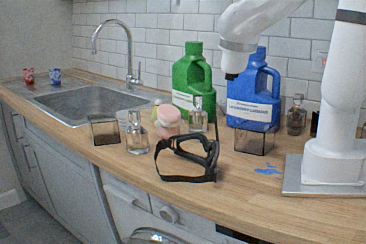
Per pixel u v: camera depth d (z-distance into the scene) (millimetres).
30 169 1074
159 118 818
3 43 1327
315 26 1034
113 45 1537
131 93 1303
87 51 1671
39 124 869
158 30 1363
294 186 607
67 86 1346
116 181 765
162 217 662
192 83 1012
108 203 832
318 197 582
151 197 697
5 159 1336
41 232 1166
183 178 599
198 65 1011
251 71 931
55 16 1619
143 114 1050
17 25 1395
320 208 539
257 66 928
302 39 1063
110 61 1566
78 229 1046
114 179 768
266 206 547
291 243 457
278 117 957
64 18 1679
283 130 978
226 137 900
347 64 492
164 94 1334
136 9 1418
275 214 519
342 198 574
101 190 818
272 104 927
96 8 1581
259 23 572
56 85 1344
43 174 1092
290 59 1091
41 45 1561
